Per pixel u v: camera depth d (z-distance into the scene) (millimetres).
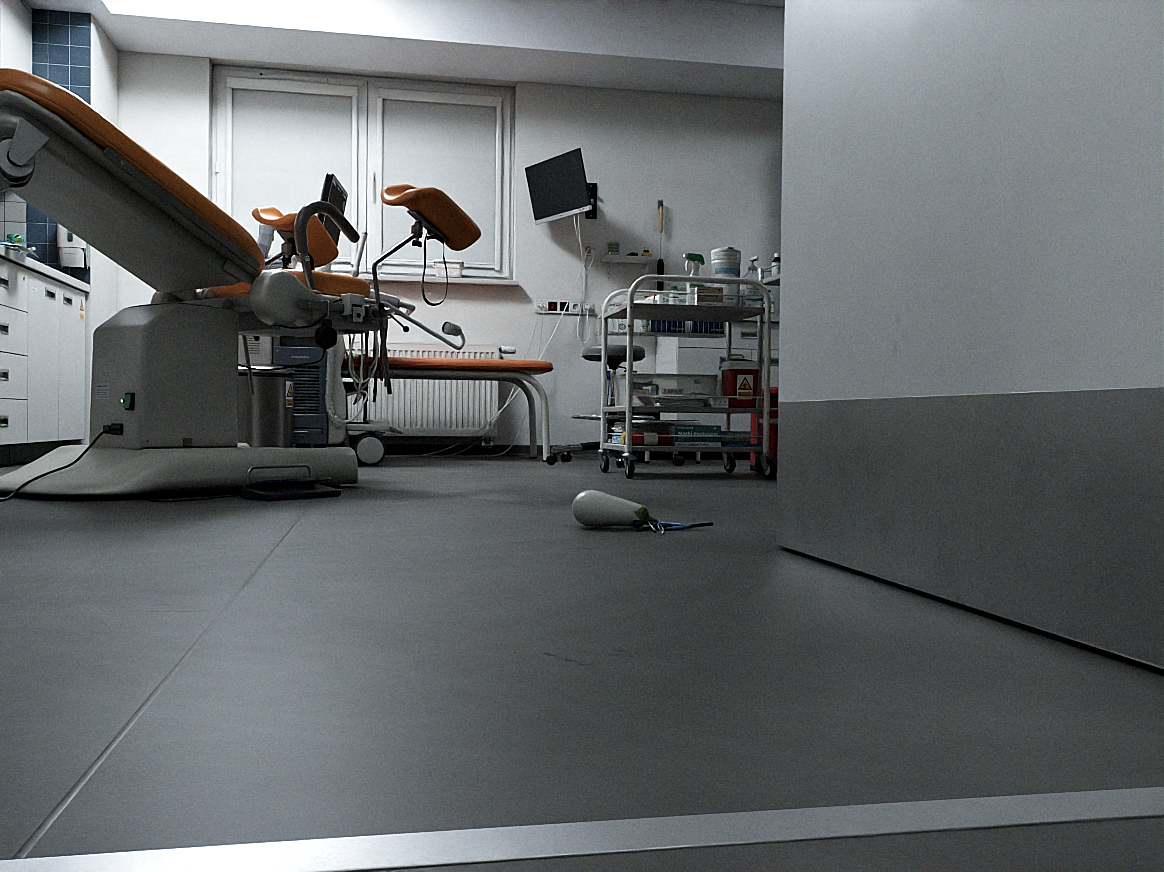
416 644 1001
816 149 1644
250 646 984
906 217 1358
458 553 1678
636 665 926
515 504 2656
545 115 6112
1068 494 1031
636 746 696
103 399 2929
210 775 631
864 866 513
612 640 1029
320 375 4565
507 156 6166
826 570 1537
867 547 1456
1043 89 1079
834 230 1575
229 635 1032
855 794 612
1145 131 934
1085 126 1014
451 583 1372
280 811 574
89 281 5159
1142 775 653
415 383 5862
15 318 4177
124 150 2627
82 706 776
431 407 5882
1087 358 1007
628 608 1206
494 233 6150
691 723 750
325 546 1748
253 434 4199
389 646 990
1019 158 1118
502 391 6092
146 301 5708
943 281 1267
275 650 968
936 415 1278
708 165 6309
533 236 6111
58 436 4741
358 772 639
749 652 984
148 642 996
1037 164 1087
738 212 6351
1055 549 1050
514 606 1210
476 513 2390
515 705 792
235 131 5862
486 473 4145
